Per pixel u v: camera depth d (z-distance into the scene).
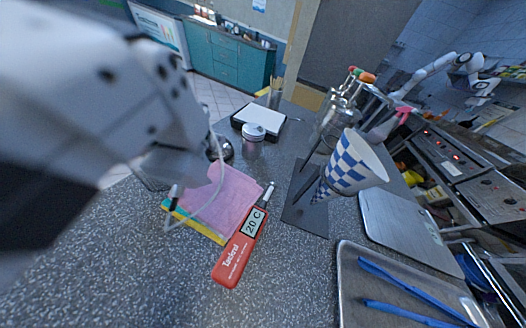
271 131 0.418
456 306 0.245
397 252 0.292
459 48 2.309
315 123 0.582
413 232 0.322
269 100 0.591
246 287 0.188
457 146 1.233
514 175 0.968
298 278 0.211
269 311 0.178
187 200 0.227
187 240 0.206
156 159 0.097
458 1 2.218
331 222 0.298
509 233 0.935
